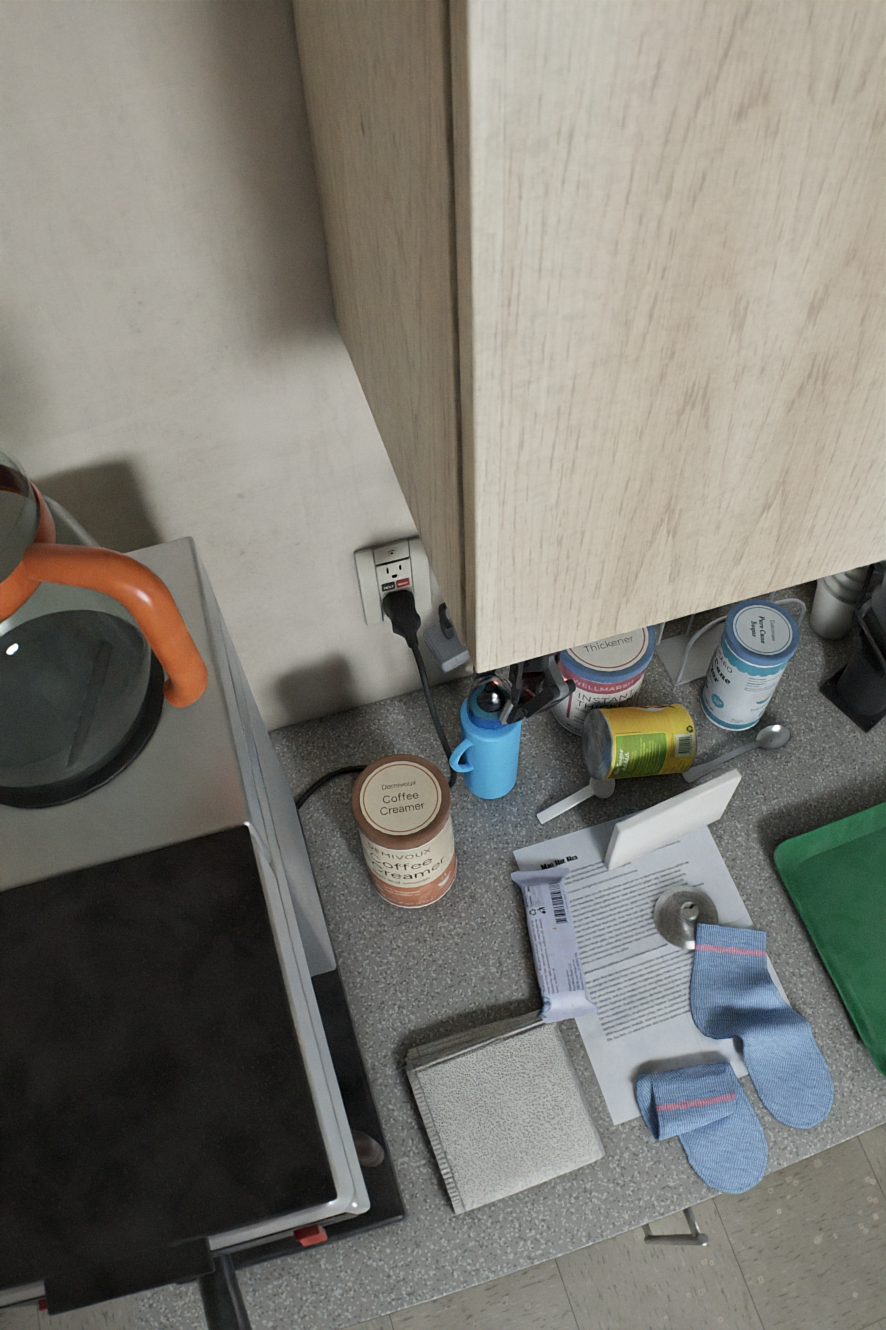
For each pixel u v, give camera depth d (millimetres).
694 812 943
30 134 489
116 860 505
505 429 358
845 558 518
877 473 459
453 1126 826
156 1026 448
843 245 329
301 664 995
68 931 475
